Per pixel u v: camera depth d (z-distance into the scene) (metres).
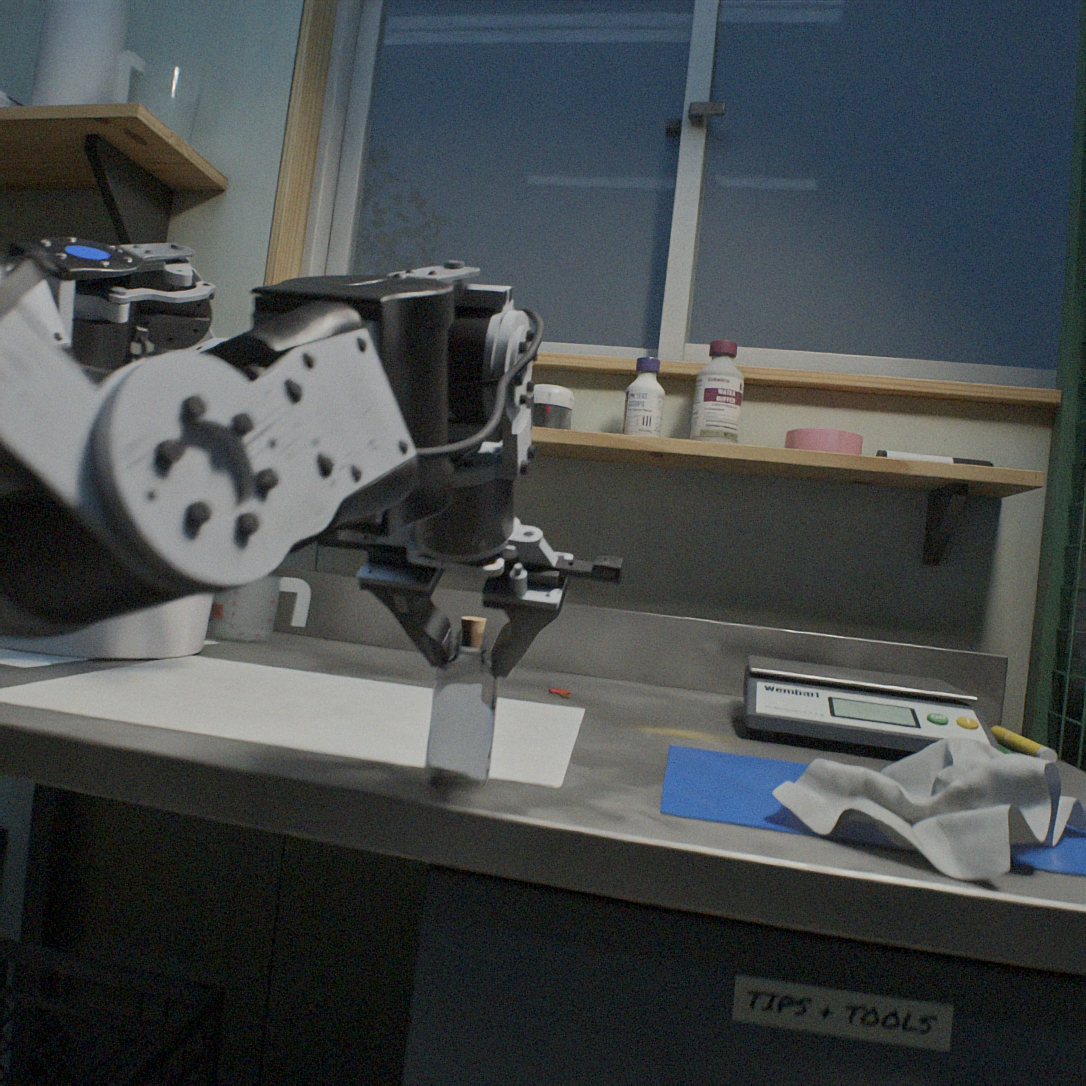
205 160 1.168
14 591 0.198
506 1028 0.454
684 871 0.432
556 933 0.451
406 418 0.307
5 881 1.248
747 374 1.056
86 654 0.767
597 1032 0.444
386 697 0.757
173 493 0.184
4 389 0.160
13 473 0.161
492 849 0.451
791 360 1.147
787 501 1.061
